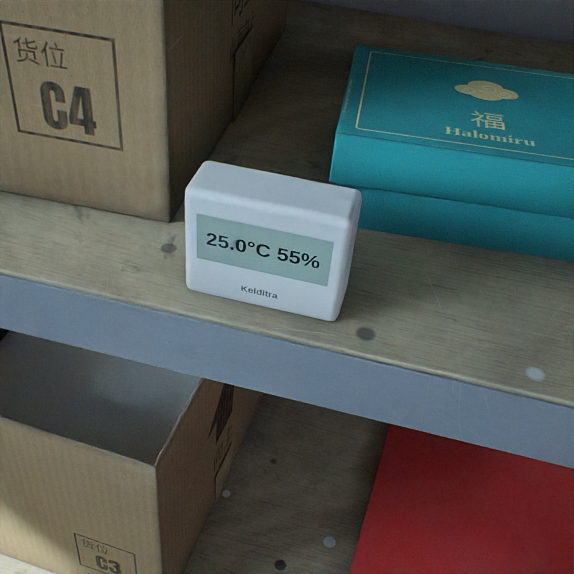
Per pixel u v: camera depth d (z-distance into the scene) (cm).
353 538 77.3
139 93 36.7
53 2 34.6
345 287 36.8
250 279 35.7
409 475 81.6
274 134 50.1
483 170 38.4
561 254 41.3
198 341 37.0
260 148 48.6
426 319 37.0
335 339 35.5
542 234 40.7
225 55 46.0
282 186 34.0
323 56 60.3
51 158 40.5
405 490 80.1
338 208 33.0
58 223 41.0
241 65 49.9
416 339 35.9
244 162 47.1
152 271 38.4
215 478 76.5
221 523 77.6
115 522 62.0
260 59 56.0
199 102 42.4
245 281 35.9
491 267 40.6
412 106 41.4
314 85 56.1
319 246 33.4
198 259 35.8
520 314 37.8
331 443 86.4
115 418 75.4
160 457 55.7
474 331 36.6
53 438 56.8
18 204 42.1
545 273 40.5
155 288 37.4
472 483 81.3
